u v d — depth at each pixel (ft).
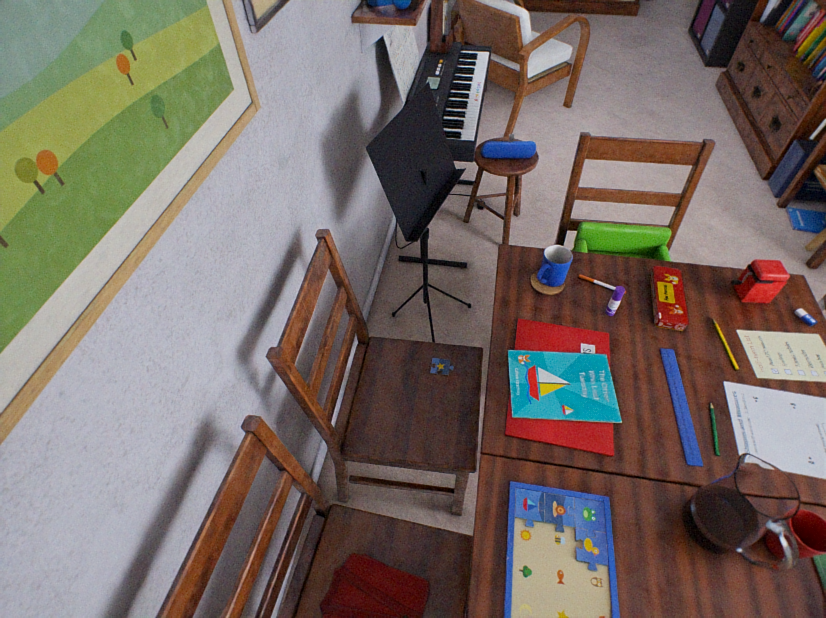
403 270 8.153
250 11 3.090
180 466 2.984
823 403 3.720
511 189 7.667
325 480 5.845
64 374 2.044
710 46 12.985
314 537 4.041
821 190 9.003
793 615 2.829
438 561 3.910
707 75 12.689
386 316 7.504
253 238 3.577
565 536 3.111
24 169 1.720
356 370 5.112
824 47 9.125
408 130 4.971
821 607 2.853
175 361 2.806
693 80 12.515
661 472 3.389
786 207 9.103
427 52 7.756
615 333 4.186
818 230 8.596
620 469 3.407
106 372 2.280
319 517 4.145
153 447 2.698
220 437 3.439
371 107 6.436
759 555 3.038
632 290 4.509
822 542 2.874
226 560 3.764
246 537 4.086
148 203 2.371
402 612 3.593
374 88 6.473
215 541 2.731
